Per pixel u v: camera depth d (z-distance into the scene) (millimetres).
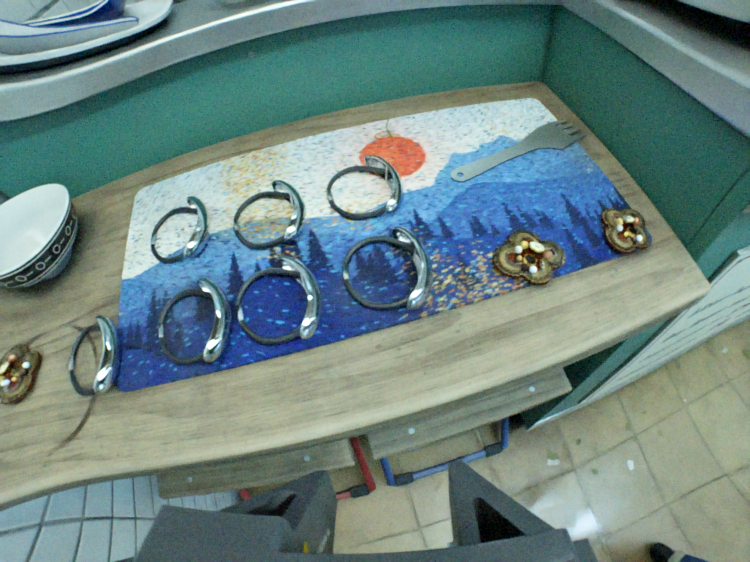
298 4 298
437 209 326
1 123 295
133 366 259
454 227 314
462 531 89
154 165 395
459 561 59
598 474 827
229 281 297
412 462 891
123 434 233
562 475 839
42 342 276
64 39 277
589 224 311
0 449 226
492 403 535
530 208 322
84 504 362
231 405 247
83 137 334
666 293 274
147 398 249
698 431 846
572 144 369
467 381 250
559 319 269
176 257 305
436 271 293
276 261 305
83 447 226
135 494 459
